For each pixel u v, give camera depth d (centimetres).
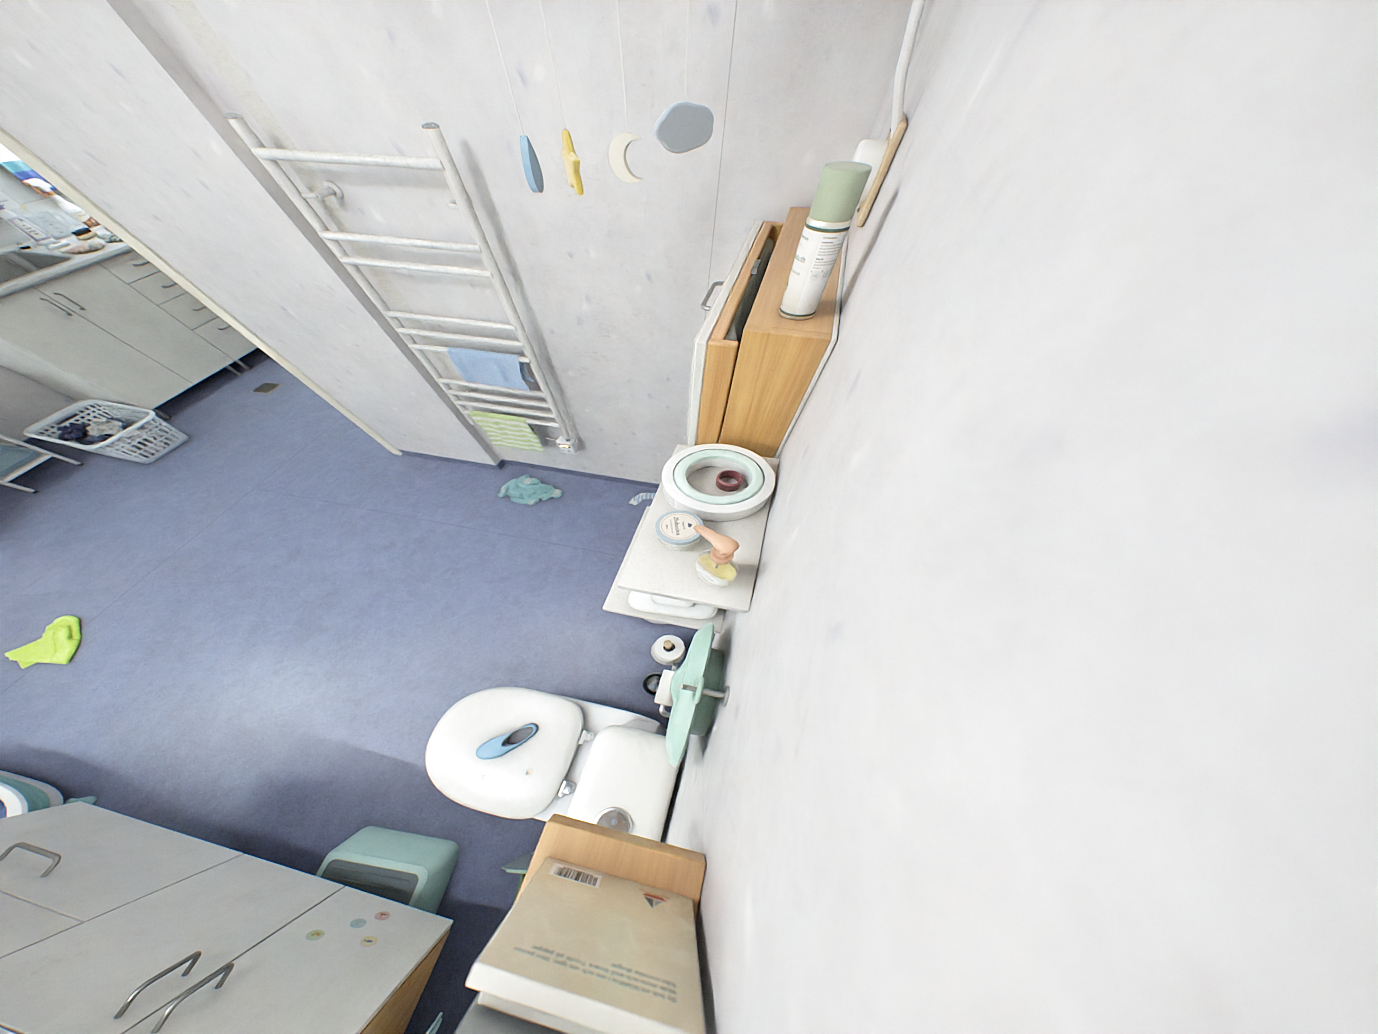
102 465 228.1
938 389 18.4
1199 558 6.8
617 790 74.4
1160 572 7.4
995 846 9.0
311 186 96.8
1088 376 10.3
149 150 91.3
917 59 52.2
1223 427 7.1
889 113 63.9
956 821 10.2
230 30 72.3
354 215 101.7
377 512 207.8
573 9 61.4
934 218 26.2
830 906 14.7
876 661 16.7
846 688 18.7
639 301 108.4
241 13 69.8
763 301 54.7
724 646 71.8
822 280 46.4
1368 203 6.1
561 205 89.0
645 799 73.7
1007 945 8.1
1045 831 8.0
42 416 236.5
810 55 60.9
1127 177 10.9
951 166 25.9
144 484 219.4
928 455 17.5
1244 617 6.1
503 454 217.9
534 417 175.4
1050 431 11.0
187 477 222.6
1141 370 8.9
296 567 188.2
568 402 159.5
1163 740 6.6
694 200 82.7
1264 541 6.1
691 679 57.0
